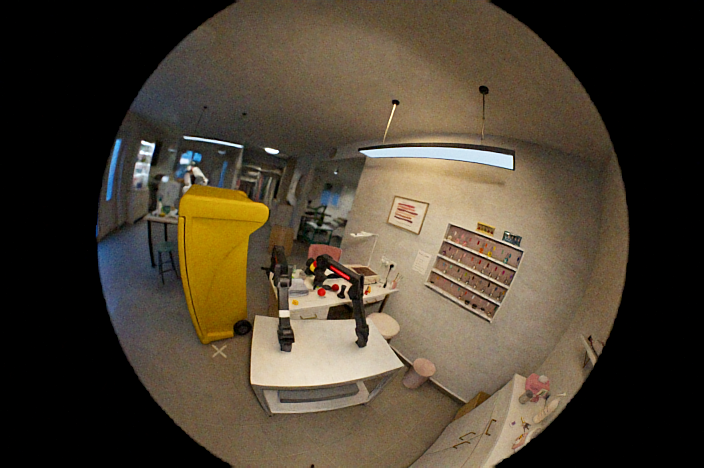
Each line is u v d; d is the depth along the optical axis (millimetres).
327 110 1578
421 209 1547
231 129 2431
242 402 493
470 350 976
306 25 327
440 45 376
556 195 587
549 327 498
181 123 1444
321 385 516
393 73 770
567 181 479
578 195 400
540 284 665
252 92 1114
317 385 506
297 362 594
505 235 911
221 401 383
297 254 3580
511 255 885
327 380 547
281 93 1211
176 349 463
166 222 1047
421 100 1000
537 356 482
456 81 623
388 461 279
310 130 2350
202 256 746
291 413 551
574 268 428
